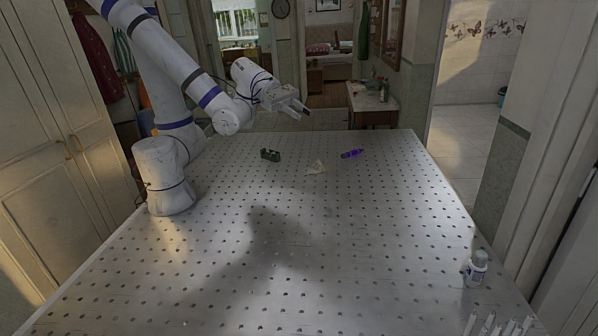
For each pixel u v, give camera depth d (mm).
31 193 1314
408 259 883
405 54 2072
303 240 989
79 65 1574
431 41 1839
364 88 2754
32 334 749
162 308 791
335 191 1242
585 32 622
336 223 1056
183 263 943
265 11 8129
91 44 2202
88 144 1631
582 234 798
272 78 1000
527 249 898
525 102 825
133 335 727
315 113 4888
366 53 3812
